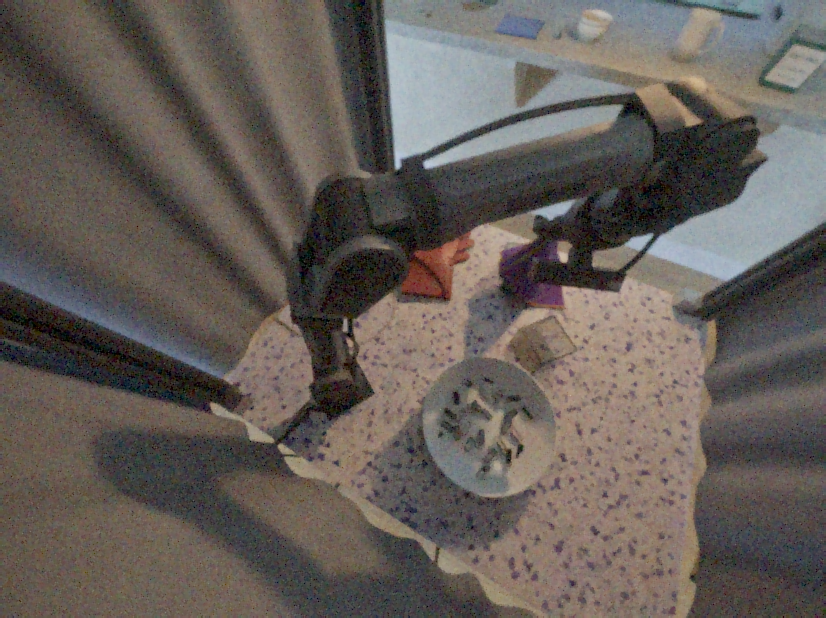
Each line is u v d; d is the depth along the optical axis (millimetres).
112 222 331
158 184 350
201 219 411
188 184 380
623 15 1069
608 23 910
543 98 1334
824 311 428
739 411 475
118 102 289
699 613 404
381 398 561
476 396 551
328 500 410
